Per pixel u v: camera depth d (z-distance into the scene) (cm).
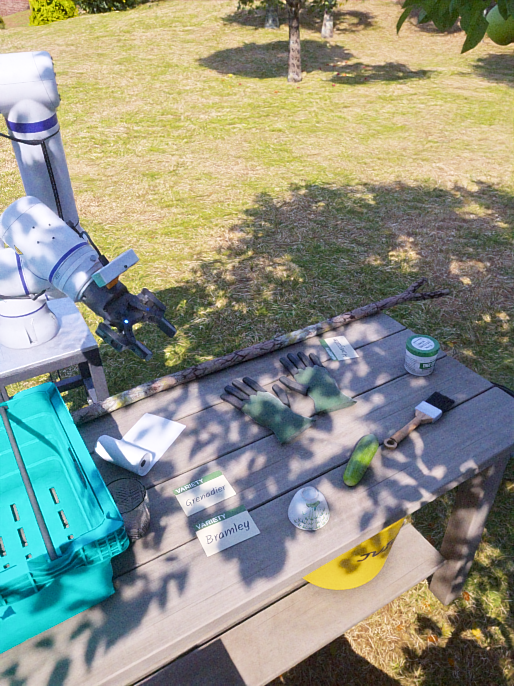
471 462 111.2
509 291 314.2
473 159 538.8
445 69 1014.0
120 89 910.5
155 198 450.5
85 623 84.5
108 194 462.1
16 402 99.9
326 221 405.5
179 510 102.7
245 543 96.4
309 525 98.0
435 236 382.2
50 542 75.3
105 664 79.3
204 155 553.2
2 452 102.4
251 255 358.5
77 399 239.8
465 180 481.5
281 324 289.9
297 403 127.7
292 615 137.9
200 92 863.5
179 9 1685.6
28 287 111.4
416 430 119.4
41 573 72.4
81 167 531.4
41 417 103.7
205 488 106.8
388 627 154.0
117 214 422.8
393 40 1282.6
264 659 128.9
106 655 80.4
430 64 1058.8
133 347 95.8
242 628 135.3
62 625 84.3
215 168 515.6
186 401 129.0
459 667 145.2
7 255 103.3
